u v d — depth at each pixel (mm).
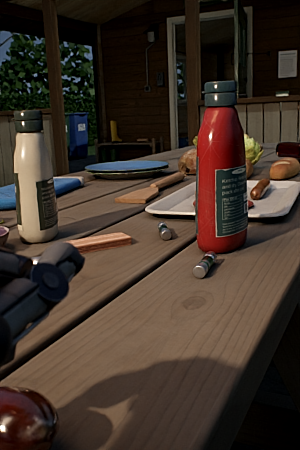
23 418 223
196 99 3875
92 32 6550
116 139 6709
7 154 4880
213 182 538
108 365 325
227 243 554
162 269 516
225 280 475
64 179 1097
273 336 395
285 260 527
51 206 647
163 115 6590
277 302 417
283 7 5656
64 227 730
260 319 384
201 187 547
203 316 395
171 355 334
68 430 260
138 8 6422
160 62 6448
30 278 177
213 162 534
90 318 401
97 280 491
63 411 277
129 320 394
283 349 763
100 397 289
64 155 4578
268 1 5712
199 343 350
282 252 556
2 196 900
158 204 803
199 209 554
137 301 432
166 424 261
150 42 6451
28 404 228
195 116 3909
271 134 3714
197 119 3907
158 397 286
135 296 444
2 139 4867
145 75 6580
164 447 244
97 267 533
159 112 6606
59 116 4477
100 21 6573
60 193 1016
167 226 705
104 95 6912
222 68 10472
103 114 6916
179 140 8634
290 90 5816
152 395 289
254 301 420
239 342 348
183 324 382
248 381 325
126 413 272
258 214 688
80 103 13573
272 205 796
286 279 469
